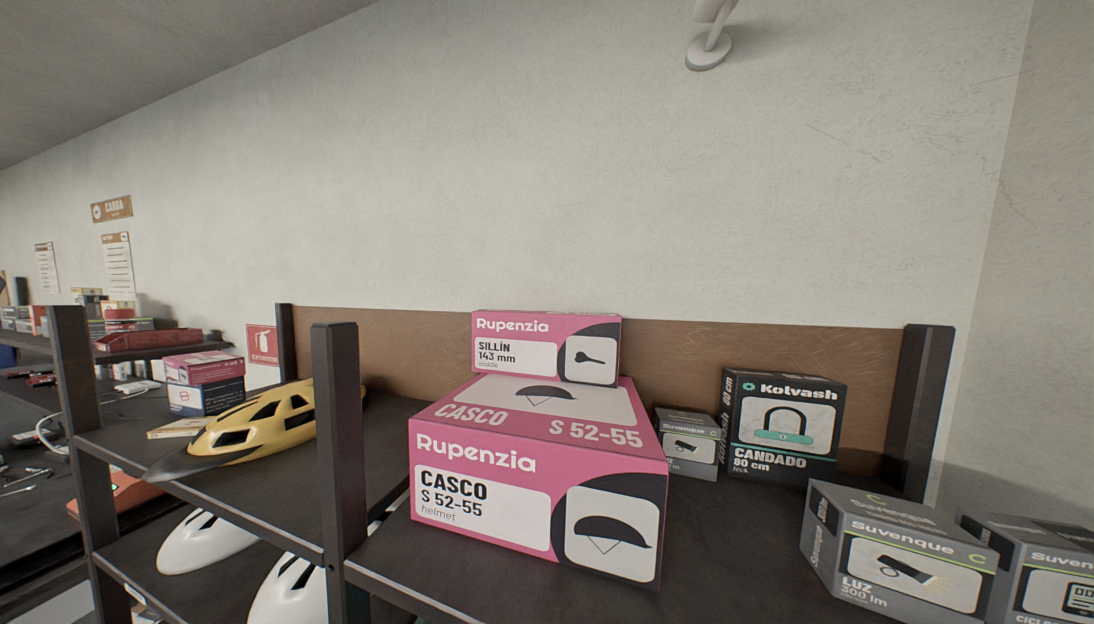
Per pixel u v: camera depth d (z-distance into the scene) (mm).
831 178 355
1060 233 265
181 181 856
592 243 462
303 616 342
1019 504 282
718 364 413
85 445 415
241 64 713
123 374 1013
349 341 232
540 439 235
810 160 360
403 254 596
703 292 415
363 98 593
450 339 570
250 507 293
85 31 633
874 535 200
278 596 351
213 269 842
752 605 207
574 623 193
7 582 549
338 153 631
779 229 378
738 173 387
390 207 596
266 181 723
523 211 497
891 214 340
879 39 330
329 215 658
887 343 349
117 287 1067
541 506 236
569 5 440
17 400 836
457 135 527
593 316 373
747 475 352
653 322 438
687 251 417
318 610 350
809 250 369
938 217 327
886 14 326
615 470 215
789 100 362
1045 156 277
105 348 663
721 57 372
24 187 1303
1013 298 293
